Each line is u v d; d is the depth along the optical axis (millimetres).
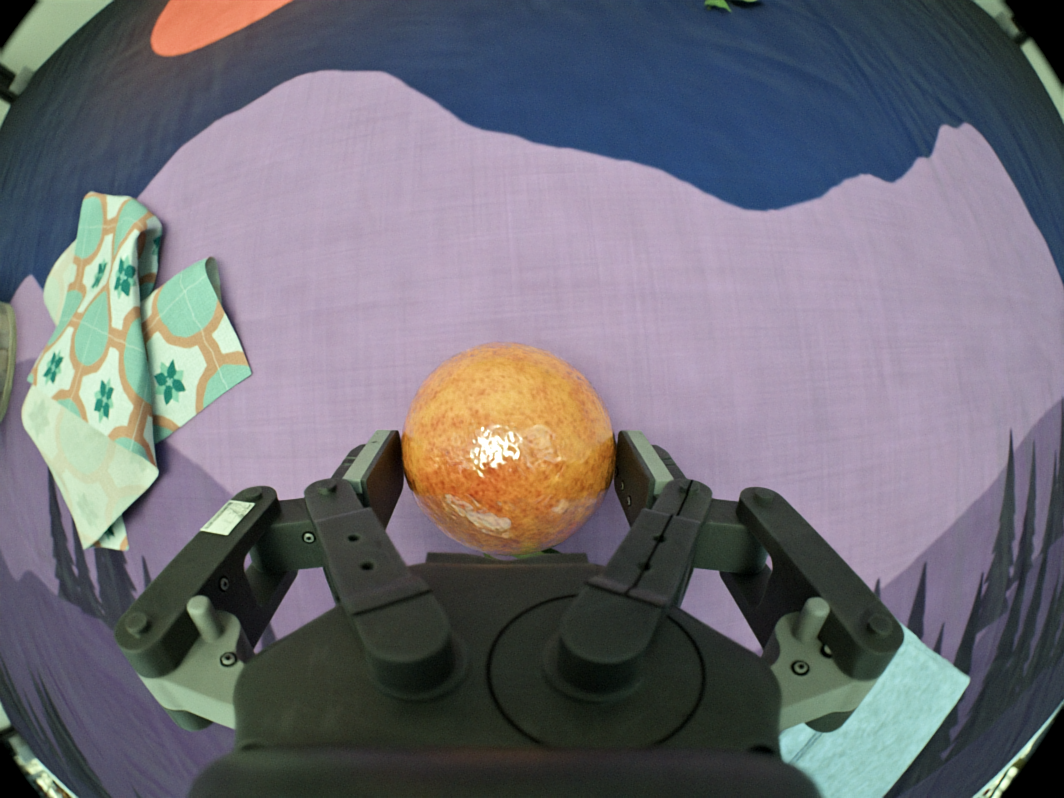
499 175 195
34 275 209
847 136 191
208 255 199
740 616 179
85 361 170
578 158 194
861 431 181
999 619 165
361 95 201
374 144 198
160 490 192
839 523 179
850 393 183
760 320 187
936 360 181
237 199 200
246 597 77
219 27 214
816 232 188
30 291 208
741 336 187
